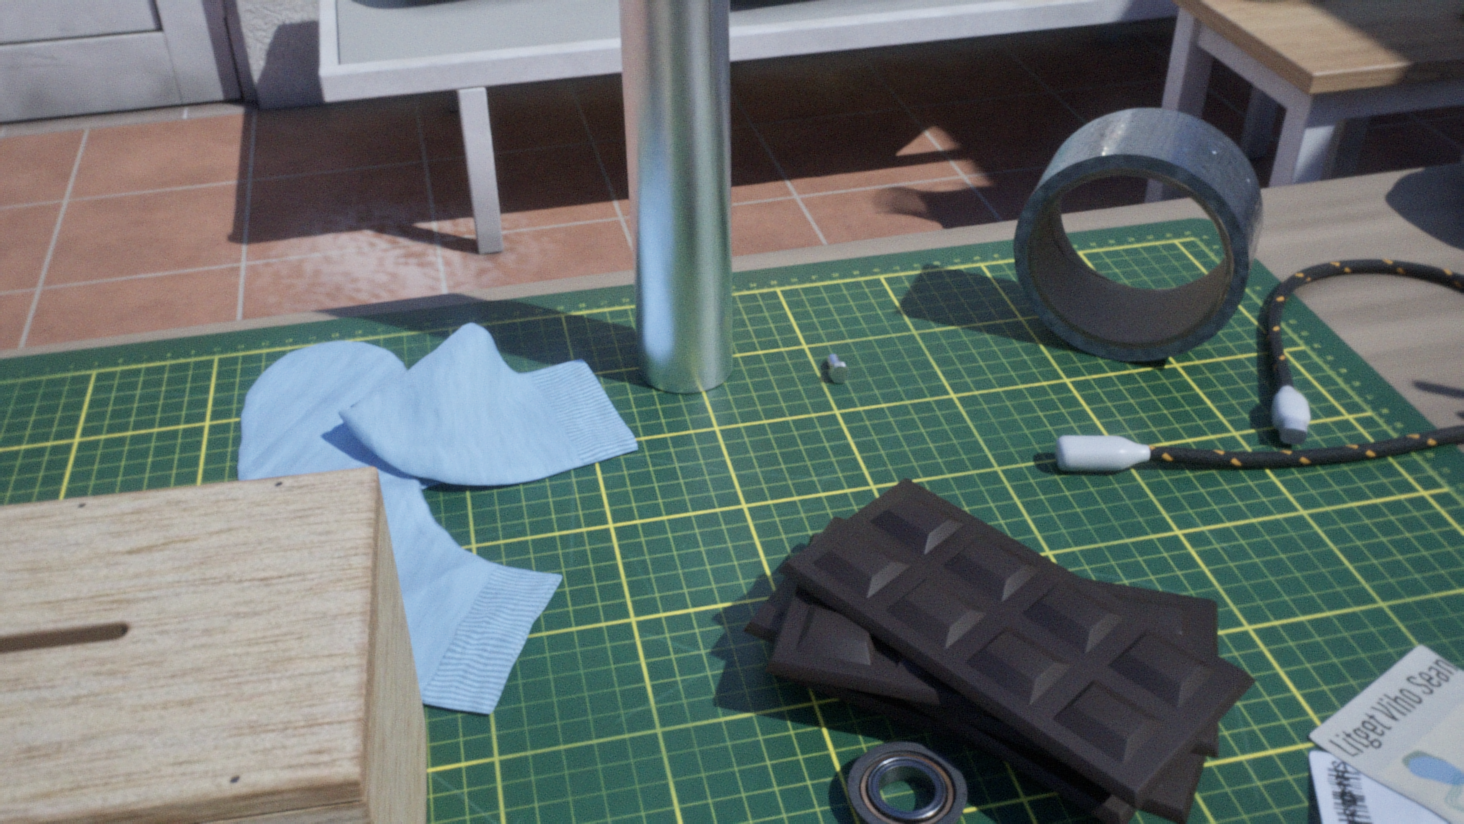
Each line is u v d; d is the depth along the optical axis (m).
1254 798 0.412
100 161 2.498
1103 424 0.563
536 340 0.616
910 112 2.646
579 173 2.446
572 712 0.441
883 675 0.418
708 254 0.547
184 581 0.344
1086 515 0.517
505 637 0.459
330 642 0.326
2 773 0.296
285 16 2.586
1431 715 0.437
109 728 0.306
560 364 0.594
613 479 0.536
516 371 0.597
